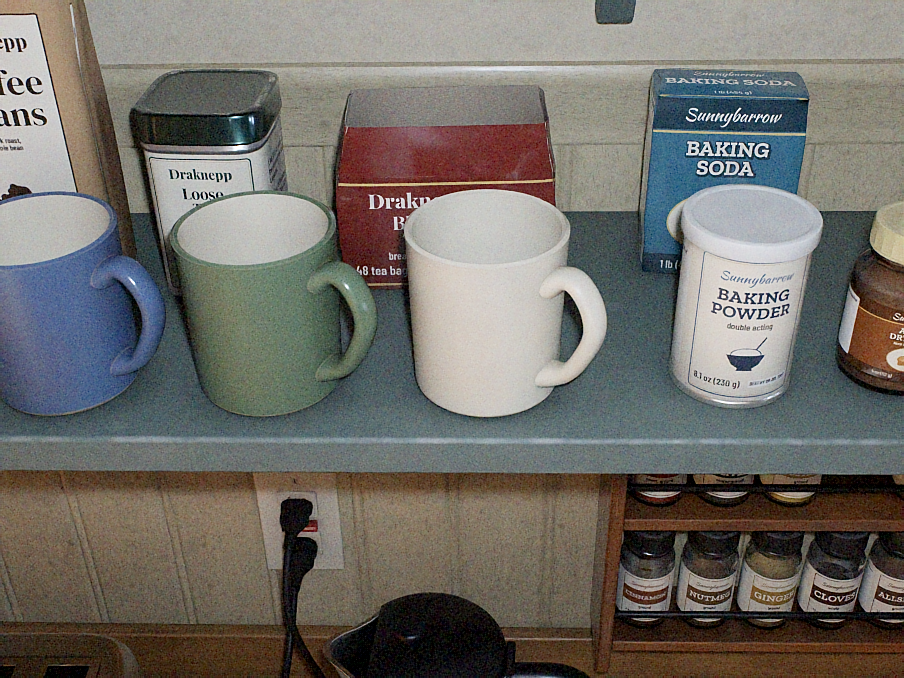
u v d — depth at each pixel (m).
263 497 0.944
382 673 0.810
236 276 0.539
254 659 1.041
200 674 1.055
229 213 0.604
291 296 0.553
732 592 0.938
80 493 0.954
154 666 1.051
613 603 0.909
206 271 0.542
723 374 0.584
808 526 0.861
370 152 0.651
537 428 0.583
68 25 0.604
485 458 0.582
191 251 0.590
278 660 1.041
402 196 0.664
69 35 0.606
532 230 0.600
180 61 0.739
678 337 0.599
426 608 0.860
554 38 0.722
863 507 0.869
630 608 0.941
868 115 0.739
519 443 0.576
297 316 0.562
